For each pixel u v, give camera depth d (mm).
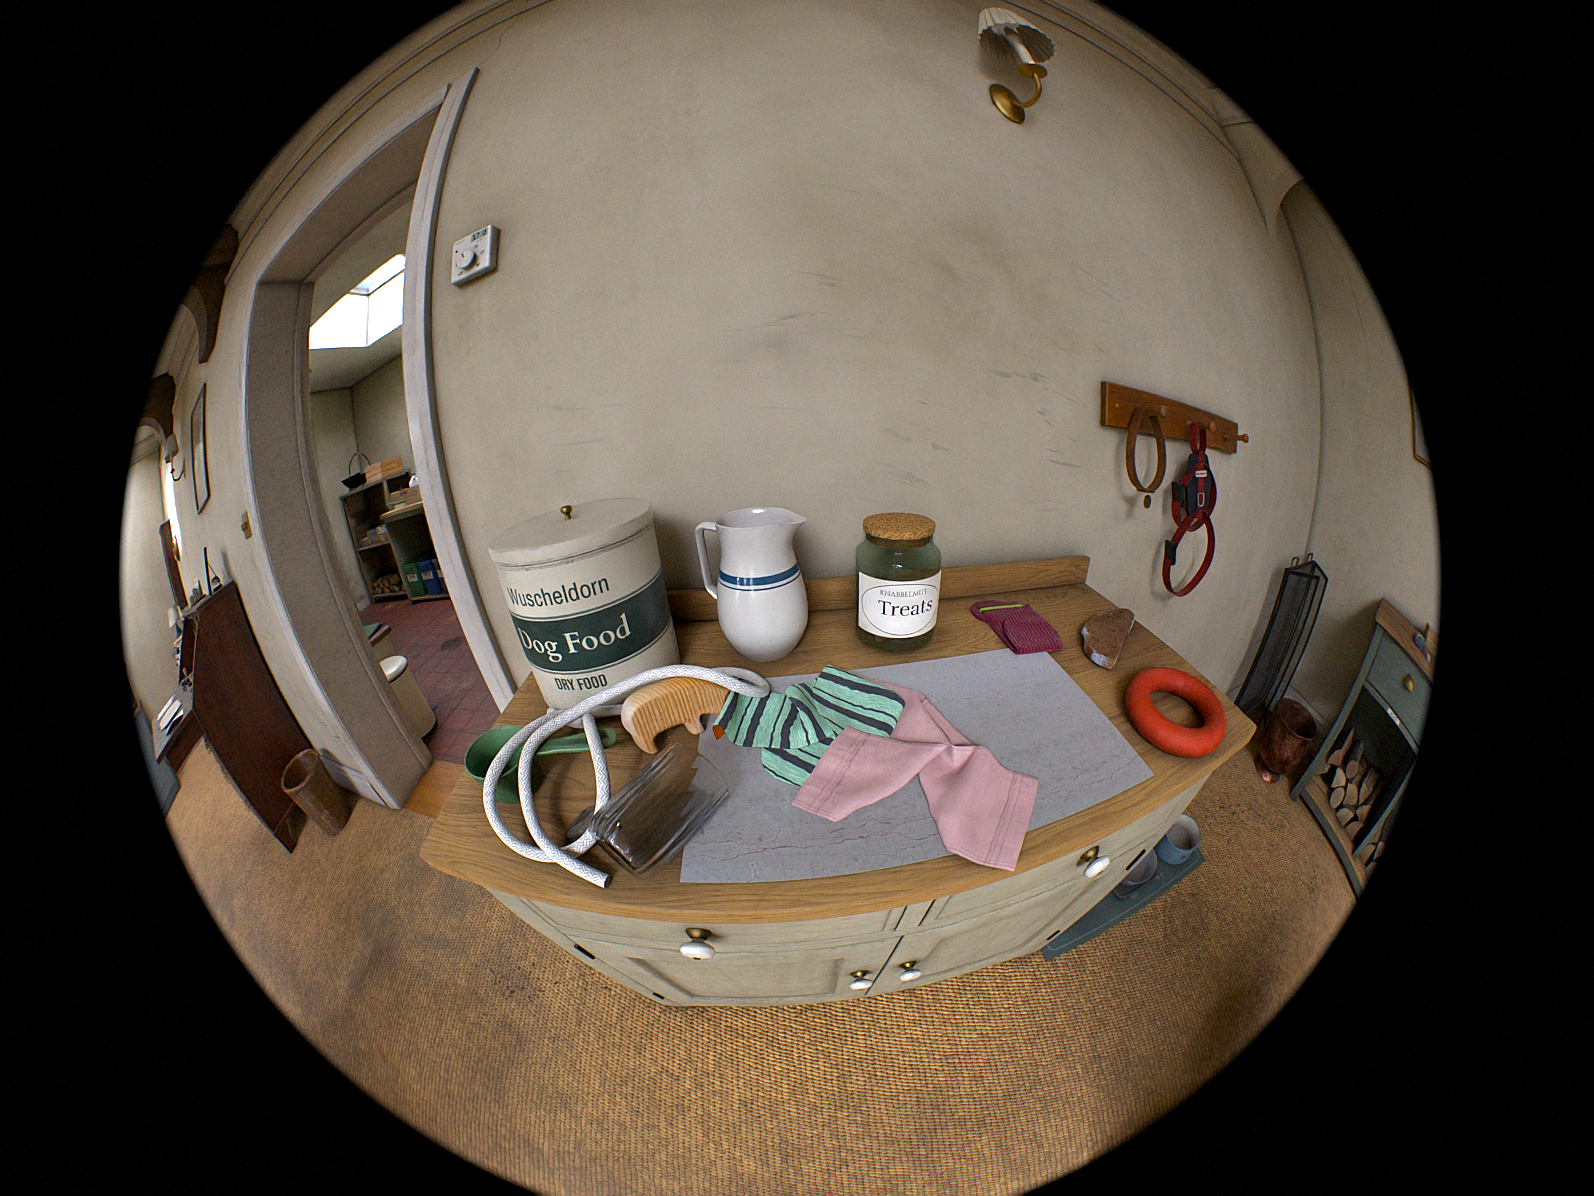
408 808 965
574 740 329
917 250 440
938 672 458
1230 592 721
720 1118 276
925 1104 269
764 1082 378
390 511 2508
